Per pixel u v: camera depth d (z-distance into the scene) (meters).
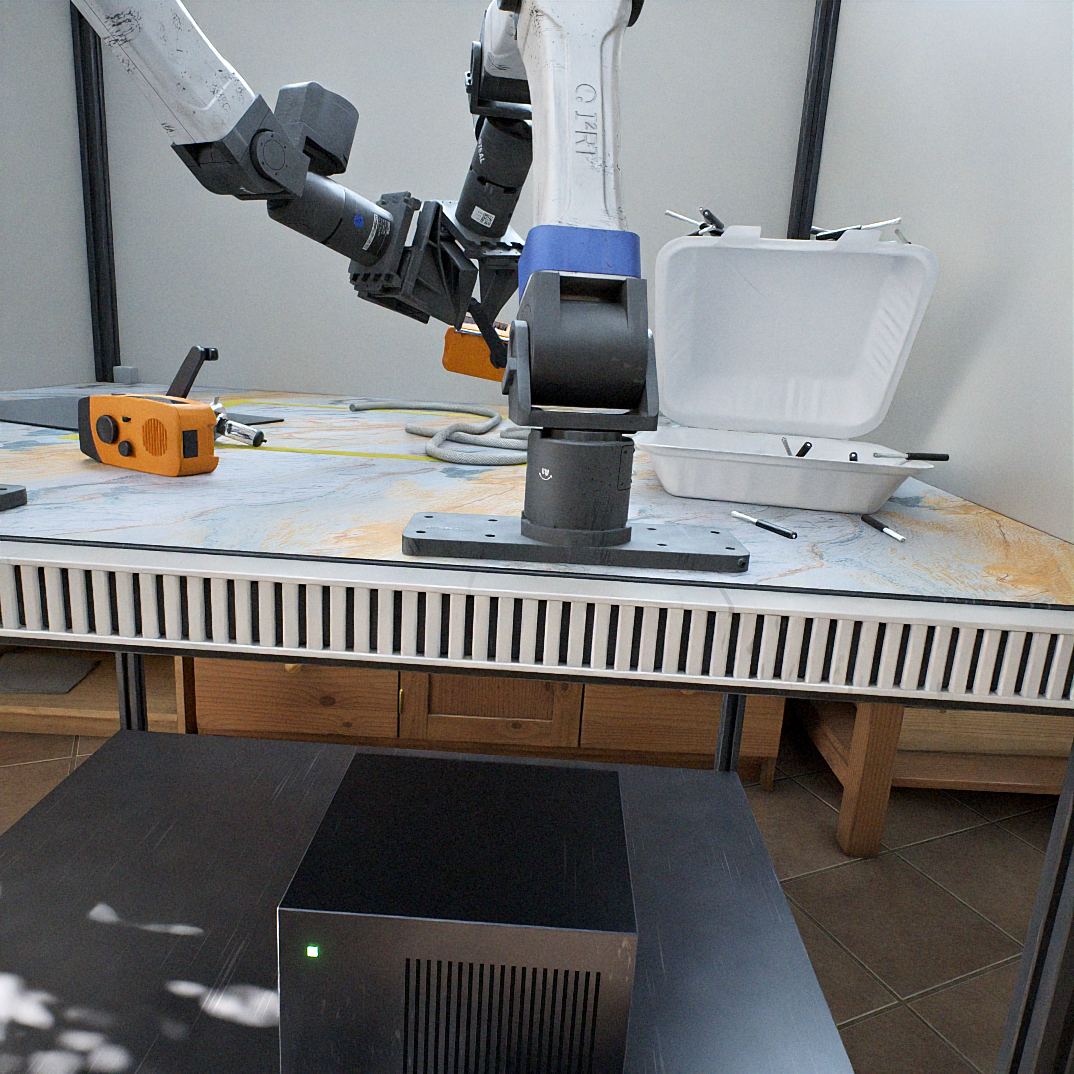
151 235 1.371
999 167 0.740
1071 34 0.644
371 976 0.791
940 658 0.429
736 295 0.771
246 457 0.755
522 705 1.835
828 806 1.858
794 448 0.833
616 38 0.503
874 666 0.434
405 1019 0.801
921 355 0.876
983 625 0.423
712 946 1.077
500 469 0.774
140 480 0.627
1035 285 0.671
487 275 0.921
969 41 0.814
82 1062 0.858
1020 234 0.699
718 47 1.278
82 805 1.297
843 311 0.762
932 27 0.902
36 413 0.937
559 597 0.426
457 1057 0.810
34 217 1.215
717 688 0.479
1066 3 0.654
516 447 0.901
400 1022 0.803
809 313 0.771
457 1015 0.798
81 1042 0.881
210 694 1.817
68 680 2.031
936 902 1.551
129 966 0.986
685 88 1.293
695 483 0.674
